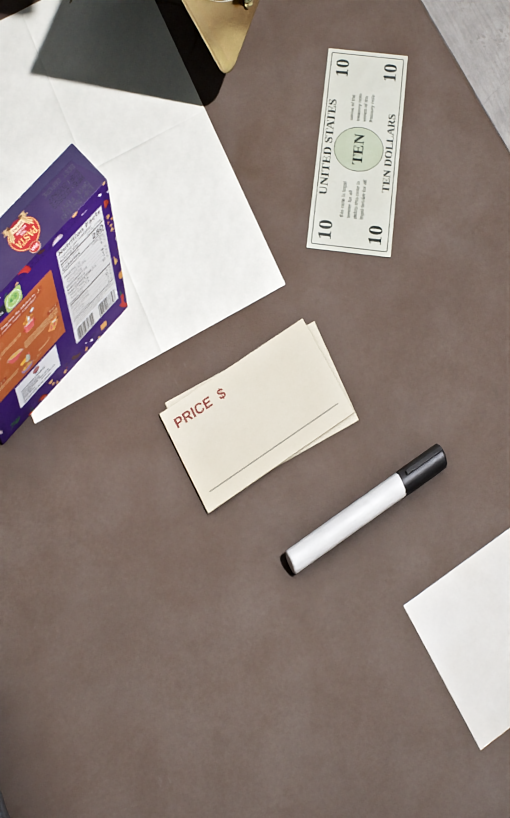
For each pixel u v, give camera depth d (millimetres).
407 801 1025
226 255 1200
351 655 1067
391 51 1274
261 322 1176
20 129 1257
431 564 1091
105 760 1045
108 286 1147
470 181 1219
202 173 1232
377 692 1056
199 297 1186
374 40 1279
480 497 1110
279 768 1037
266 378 1154
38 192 1071
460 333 1165
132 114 1258
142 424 1145
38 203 1067
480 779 1029
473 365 1153
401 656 1065
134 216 1219
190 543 1105
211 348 1169
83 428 1146
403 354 1160
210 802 1030
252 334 1172
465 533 1100
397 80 1261
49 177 1076
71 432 1145
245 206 1218
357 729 1046
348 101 1254
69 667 1072
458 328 1167
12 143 1252
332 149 1236
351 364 1158
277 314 1178
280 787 1032
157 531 1110
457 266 1188
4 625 1086
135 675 1068
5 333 1070
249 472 1123
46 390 1152
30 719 1058
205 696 1060
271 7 1297
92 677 1068
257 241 1204
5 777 1043
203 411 1145
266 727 1049
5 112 1264
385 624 1075
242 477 1122
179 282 1192
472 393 1144
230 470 1125
